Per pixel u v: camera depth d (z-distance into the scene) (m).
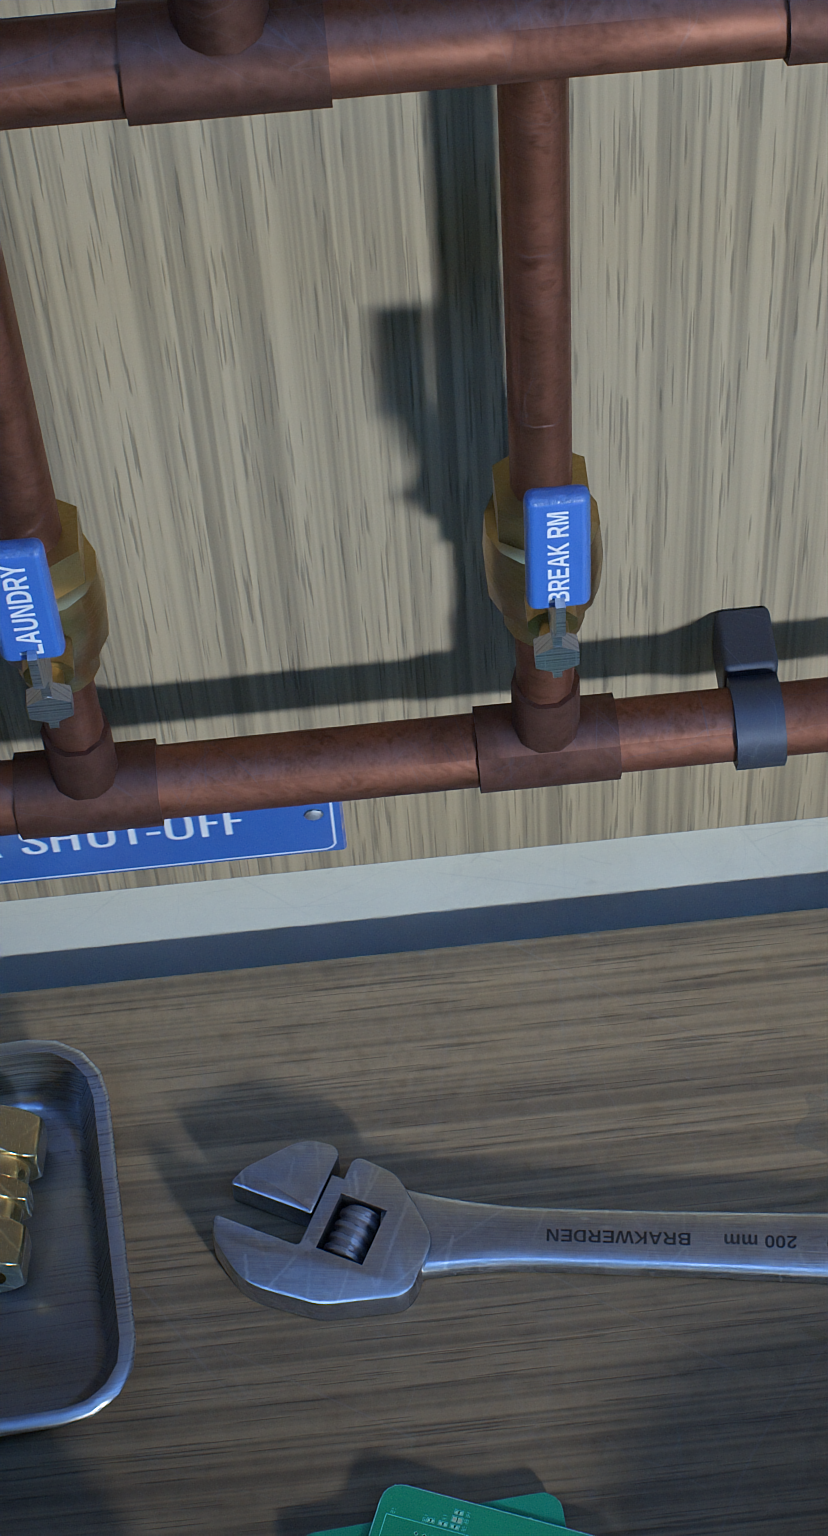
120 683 1.056
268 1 0.712
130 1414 1.123
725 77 0.866
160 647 1.043
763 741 1.039
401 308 0.925
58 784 1.025
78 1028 1.197
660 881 1.230
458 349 0.942
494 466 0.943
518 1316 1.140
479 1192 1.163
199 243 0.895
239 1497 1.108
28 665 0.902
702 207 0.905
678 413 0.977
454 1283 1.146
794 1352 1.132
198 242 0.895
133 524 0.991
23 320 0.912
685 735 1.040
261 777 1.033
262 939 1.233
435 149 0.876
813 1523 1.101
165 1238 1.156
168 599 1.023
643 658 1.077
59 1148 1.170
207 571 1.014
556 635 0.919
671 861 1.219
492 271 0.917
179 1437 1.119
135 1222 1.159
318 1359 1.132
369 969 1.209
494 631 1.056
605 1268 1.140
